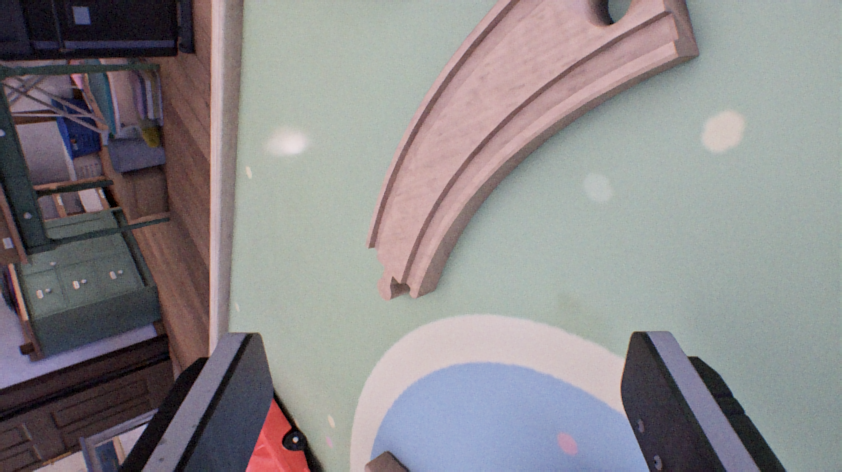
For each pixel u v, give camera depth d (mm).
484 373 209
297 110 280
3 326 3958
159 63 2377
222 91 333
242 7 302
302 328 358
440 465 256
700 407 86
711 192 122
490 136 160
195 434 83
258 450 404
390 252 219
